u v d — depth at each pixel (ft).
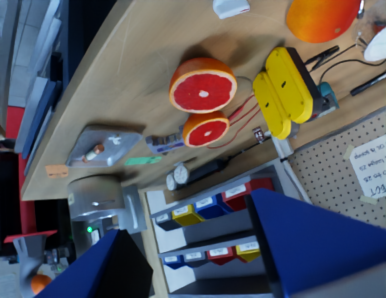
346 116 2.252
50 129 1.518
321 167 2.445
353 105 2.204
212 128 1.684
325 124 2.407
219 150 2.854
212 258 2.712
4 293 8.265
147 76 1.212
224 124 1.695
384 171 1.992
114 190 2.551
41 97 1.911
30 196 2.570
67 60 1.669
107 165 2.104
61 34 2.059
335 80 1.840
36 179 2.119
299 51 1.335
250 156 3.065
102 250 0.182
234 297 2.436
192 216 3.521
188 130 1.618
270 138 2.875
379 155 2.033
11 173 5.949
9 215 5.496
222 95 1.222
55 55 1.937
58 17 2.283
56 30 2.173
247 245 2.414
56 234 6.159
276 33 1.138
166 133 1.967
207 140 1.820
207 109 1.325
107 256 0.175
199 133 1.680
